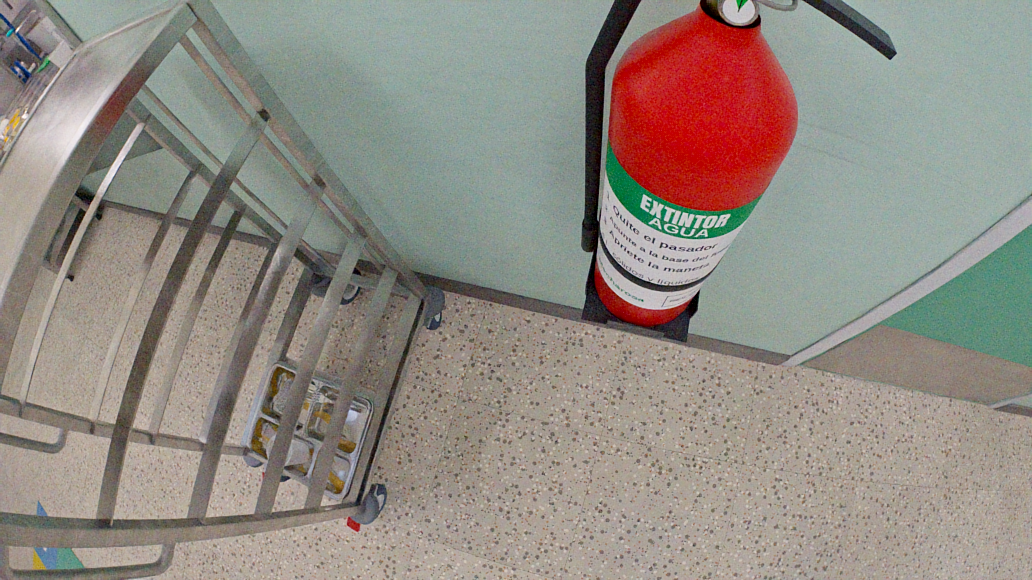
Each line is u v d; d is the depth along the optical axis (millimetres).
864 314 676
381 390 943
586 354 1158
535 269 966
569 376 1142
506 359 1181
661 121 263
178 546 1048
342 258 720
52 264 1457
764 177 277
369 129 625
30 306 1637
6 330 177
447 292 1277
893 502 851
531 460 1071
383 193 820
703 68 235
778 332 890
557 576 947
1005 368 620
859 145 363
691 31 234
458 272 1130
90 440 1236
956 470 826
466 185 712
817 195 462
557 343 1180
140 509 1107
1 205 240
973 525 734
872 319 672
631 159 312
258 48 484
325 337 668
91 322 1470
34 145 264
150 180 1146
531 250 880
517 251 904
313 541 1038
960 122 263
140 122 520
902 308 597
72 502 1130
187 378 1284
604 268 522
